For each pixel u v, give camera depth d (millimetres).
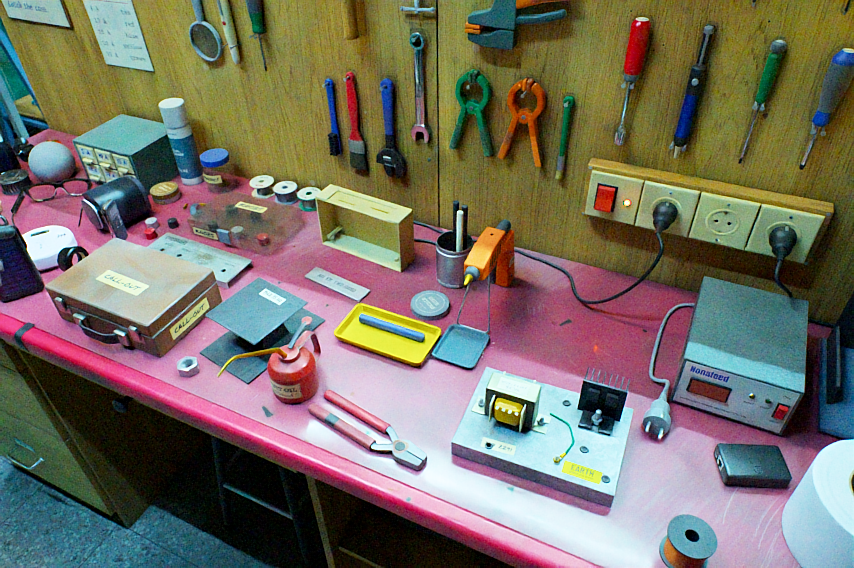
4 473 1890
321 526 1122
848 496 695
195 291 1073
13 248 1118
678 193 995
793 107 883
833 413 898
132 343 1055
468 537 798
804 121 887
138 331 1013
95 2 1366
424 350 1032
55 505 1802
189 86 1393
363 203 1181
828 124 876
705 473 844
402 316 1078
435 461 873
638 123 994
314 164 1363
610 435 862
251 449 935
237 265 1203
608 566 753
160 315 1014
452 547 1183
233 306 1037
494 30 999
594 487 802
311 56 1199
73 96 1601
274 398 969
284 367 925
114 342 1050
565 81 1007
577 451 844
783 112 892
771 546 765
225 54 1292
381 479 854
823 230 937
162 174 1463
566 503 817
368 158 1285
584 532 786
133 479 1700
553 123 1058
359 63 1160
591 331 1058
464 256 1110
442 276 1146
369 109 1211
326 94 1236
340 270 1207
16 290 1162
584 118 1029
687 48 899
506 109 1082
